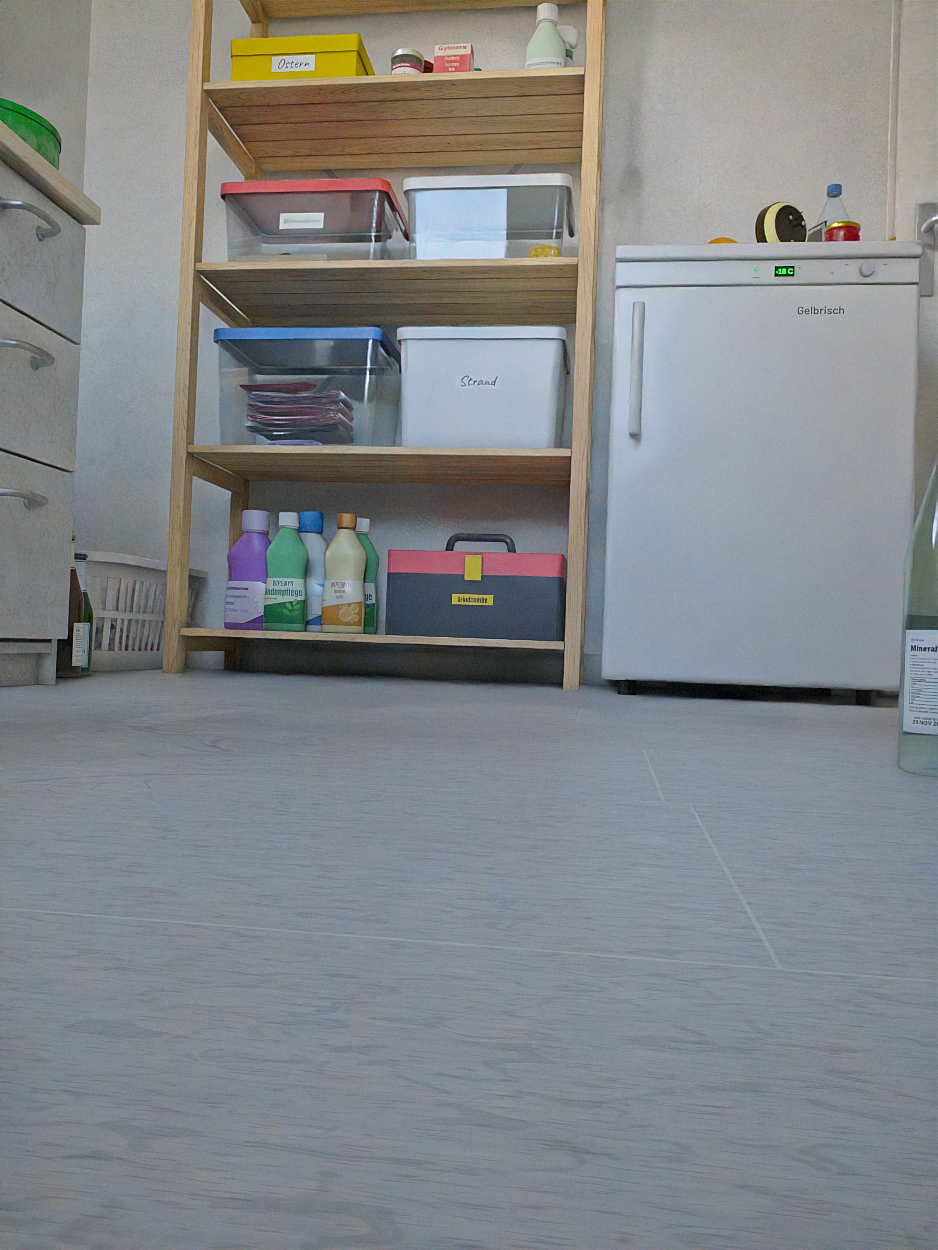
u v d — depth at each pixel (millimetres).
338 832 457
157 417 2637
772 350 1848
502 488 2509
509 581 2184
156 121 2659
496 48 2540
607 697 1830
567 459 2118
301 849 417
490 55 2542
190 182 2201
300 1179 163
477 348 2166
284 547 2276
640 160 2484
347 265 2154
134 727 921
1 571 1385
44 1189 157
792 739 1059
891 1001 258
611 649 1874
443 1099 193
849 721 1396
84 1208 153
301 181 2224
